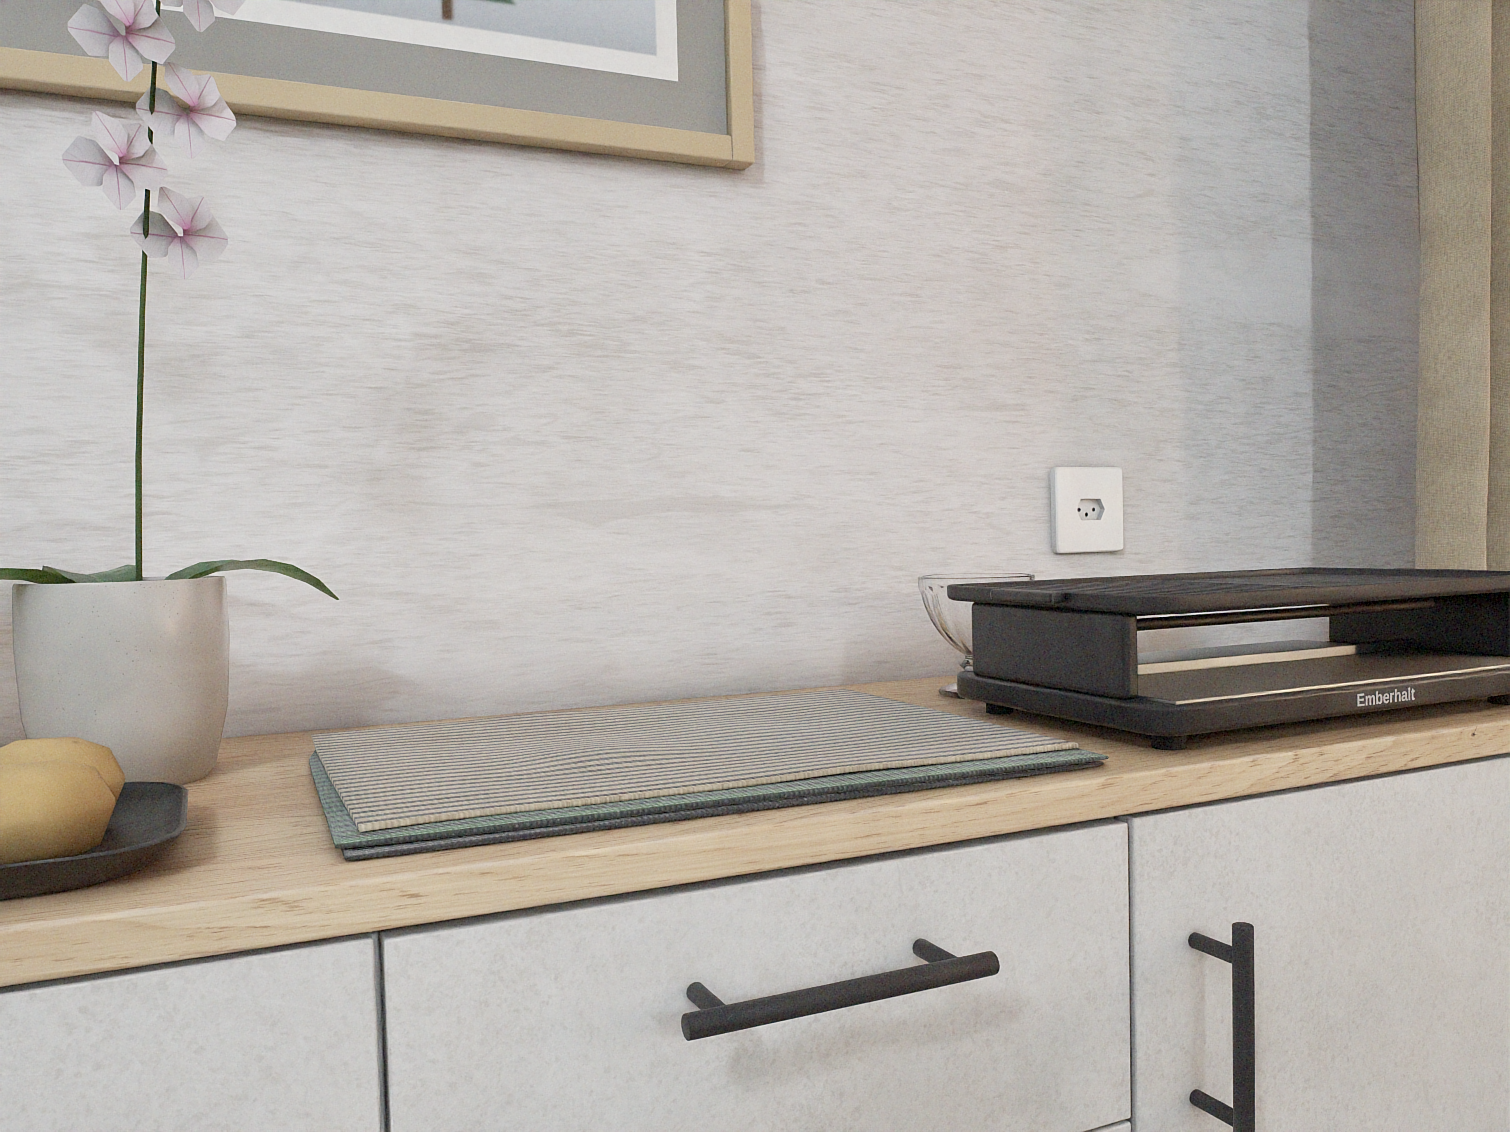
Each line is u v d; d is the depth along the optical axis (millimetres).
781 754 716
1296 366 1370
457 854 548
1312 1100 760
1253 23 1335
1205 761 719
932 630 1166
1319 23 1379
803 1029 604
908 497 1152
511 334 989
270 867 533
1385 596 808
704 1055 582
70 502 856
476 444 978
